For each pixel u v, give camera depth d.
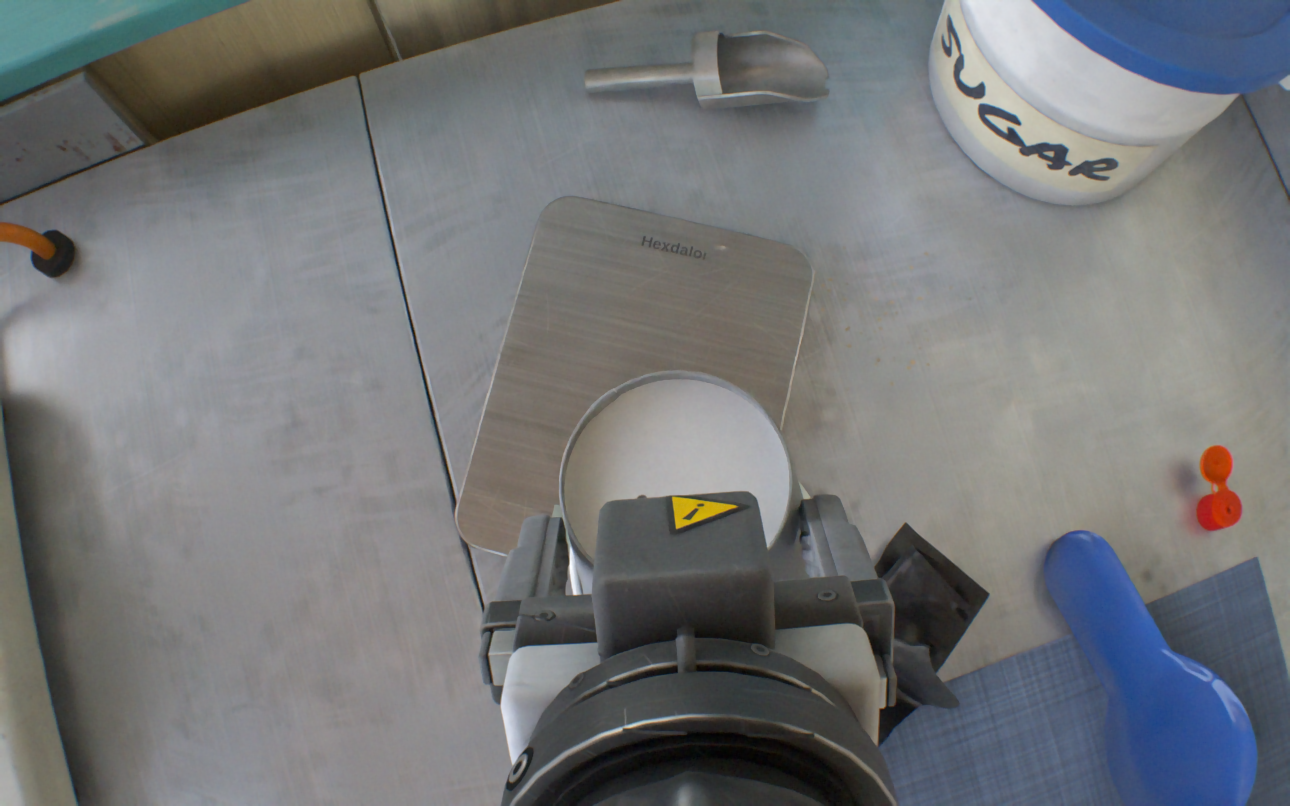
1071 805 0.589
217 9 0.602
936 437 0.643
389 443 0.649
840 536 0.263
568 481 0.287
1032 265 0.667
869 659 0.195
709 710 0.161
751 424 0.287
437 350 0.661
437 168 0.688
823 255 0.670
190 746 0.608
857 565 0.249
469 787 0.602
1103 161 0.596
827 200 0.678
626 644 0.192
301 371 0.660
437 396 0.655
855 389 0.651
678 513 0.211
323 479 0.644
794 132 0.689
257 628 0.624
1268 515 0.627
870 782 0.164
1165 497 0.632
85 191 0.692
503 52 0.706
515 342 0.642
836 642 0.201
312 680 0.617
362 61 0.769
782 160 0.685
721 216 0.677
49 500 0.644
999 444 0.642
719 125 0.691
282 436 0.651
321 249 0.677
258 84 0.751
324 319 0.667
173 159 0.695
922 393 0.650
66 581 0.632
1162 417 0.643
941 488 0.637
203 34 0.670
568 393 0.635
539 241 0.656
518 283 0.669
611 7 0.713
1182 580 0.620
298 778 0.604
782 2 0.712
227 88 0.742
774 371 0.636
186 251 0.680
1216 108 0.530
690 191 0.681
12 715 0.544
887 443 0.643
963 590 0.605
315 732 0.610
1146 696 0.593
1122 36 0.461
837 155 0.685
